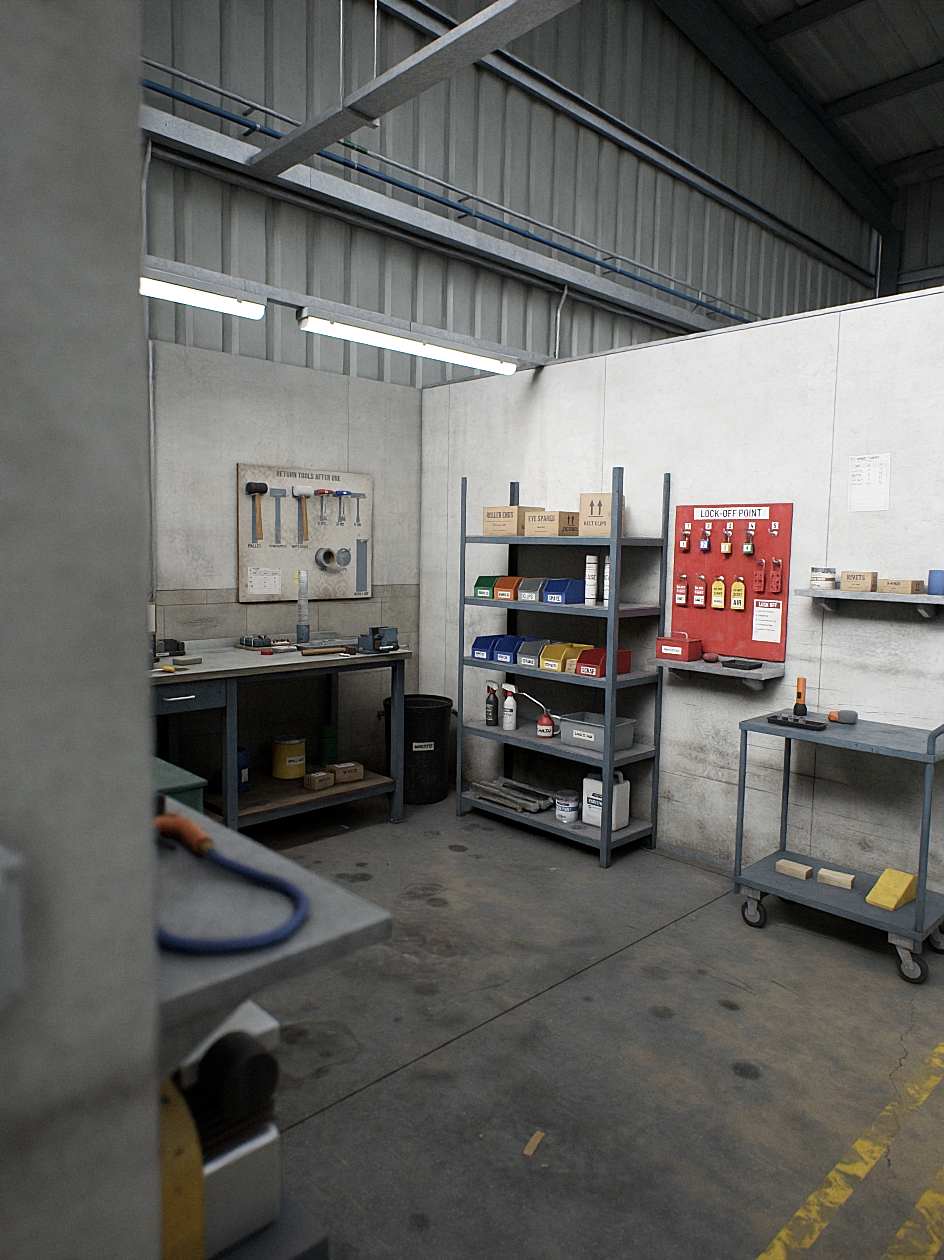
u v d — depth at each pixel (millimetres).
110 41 580
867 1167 1984
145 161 3897
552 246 5772
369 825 4331
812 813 3512
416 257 5160
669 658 3794
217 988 772
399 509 5108
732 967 2927
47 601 580
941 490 3096
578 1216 1827
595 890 3562
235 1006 888
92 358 588
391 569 5101
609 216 6369
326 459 4719
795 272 8522
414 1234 1771
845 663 3380
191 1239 919
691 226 7149
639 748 3996
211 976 776
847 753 3392
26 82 547
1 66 536
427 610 5223
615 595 3694
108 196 587
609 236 6387
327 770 4352
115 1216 648
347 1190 1888
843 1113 2177
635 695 4125
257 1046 1007
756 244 7895
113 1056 637
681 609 3901
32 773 582
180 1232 910
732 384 3674
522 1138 2064
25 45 545
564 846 4078
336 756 4602
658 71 6697
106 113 582
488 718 4426
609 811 3787
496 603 4225
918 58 7476
